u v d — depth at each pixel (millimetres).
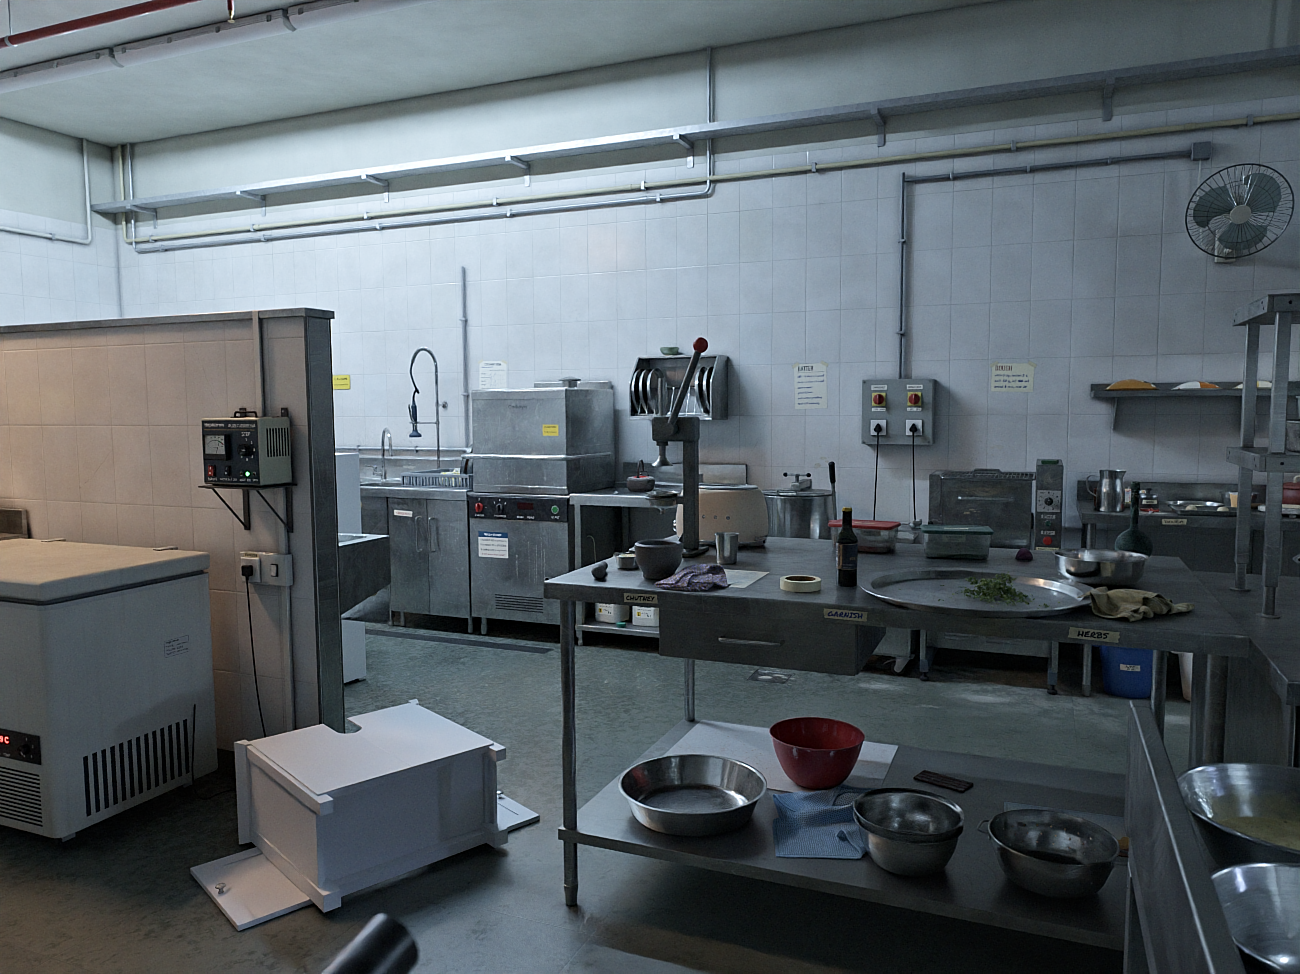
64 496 3667
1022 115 4820
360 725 3015
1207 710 1896
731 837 2451
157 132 7001
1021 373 4922
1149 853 910
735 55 5379
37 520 3742
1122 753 3604
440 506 5549
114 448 3535
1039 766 2917
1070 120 4736
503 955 2303
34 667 2752
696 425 2849
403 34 5197
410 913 2497
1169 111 4564
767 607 2208
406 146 6308
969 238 4968
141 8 4328
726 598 2247
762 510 3005
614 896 2577
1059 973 2215
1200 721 2585
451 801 2809
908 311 5121
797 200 5308
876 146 5115
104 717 2899
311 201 6659
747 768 2712
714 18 5012
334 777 2594
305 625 3235
